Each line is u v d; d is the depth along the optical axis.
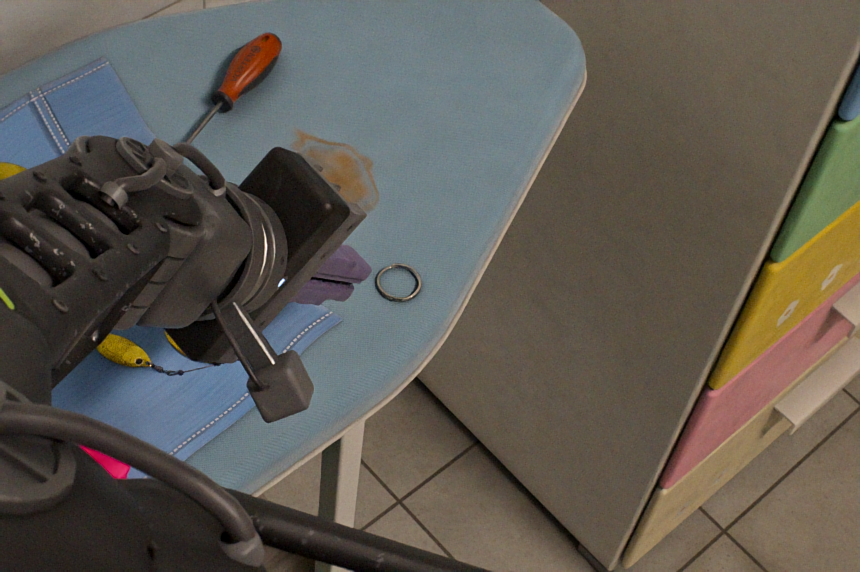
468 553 1.743
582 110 1.278
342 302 0.928
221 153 0.994
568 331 1.499
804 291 1.325
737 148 1.142
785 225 1.152
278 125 1.014
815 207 1.137
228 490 0.330
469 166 1.008
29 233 0.442
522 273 1.511
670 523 1.683
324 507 1.074
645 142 1.231
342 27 1.079
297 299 0.783
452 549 1.744
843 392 1.937
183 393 0.872
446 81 1.055
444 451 1.825
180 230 0.573
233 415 0.867
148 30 1.059
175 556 0.284
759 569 1.765
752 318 1.253
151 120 1.006
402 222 0.972
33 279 0.408
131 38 1.052
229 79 1.008
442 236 0.968
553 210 1.401
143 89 1.023
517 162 1.015
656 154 1.228
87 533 0.260
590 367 1.502
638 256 1.329
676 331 1.344
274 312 0.740
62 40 1.073
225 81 1.009
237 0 1.190
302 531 0.334
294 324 0.910
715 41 1.097
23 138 0.982
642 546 1.654
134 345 0.887
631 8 1.154
